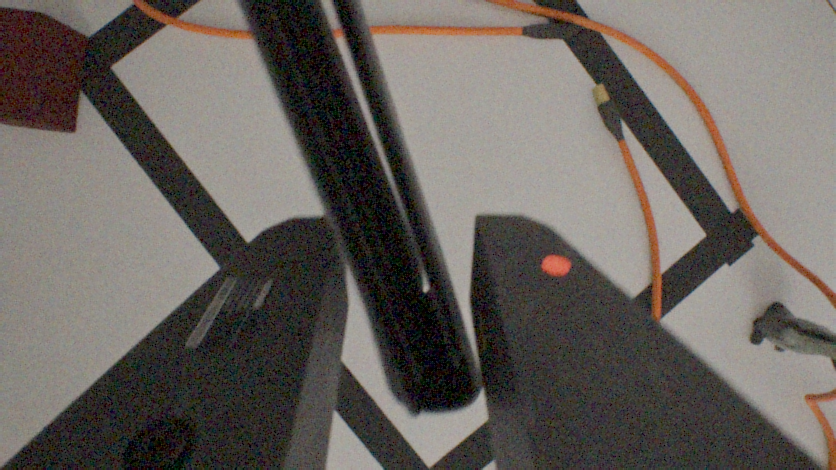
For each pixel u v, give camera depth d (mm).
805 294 394
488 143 377
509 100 378
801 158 392
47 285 360
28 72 309
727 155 382
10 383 359
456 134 376
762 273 391
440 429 378
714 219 388
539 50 379
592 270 84
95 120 361
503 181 378
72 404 59
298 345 68
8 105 308
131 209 363
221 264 367
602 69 382
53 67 327
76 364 362
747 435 56
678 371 64
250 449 54
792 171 392
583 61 381
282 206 369
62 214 360
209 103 365
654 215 385
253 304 75
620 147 376
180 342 69
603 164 383
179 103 364
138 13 361
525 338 69
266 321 72
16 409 359
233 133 367
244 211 368
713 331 389
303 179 370
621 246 384
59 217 360
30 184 358
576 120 381
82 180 361
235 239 367
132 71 362
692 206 387
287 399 60
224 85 366
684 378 63
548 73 380
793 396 394
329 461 373
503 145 378
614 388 62
